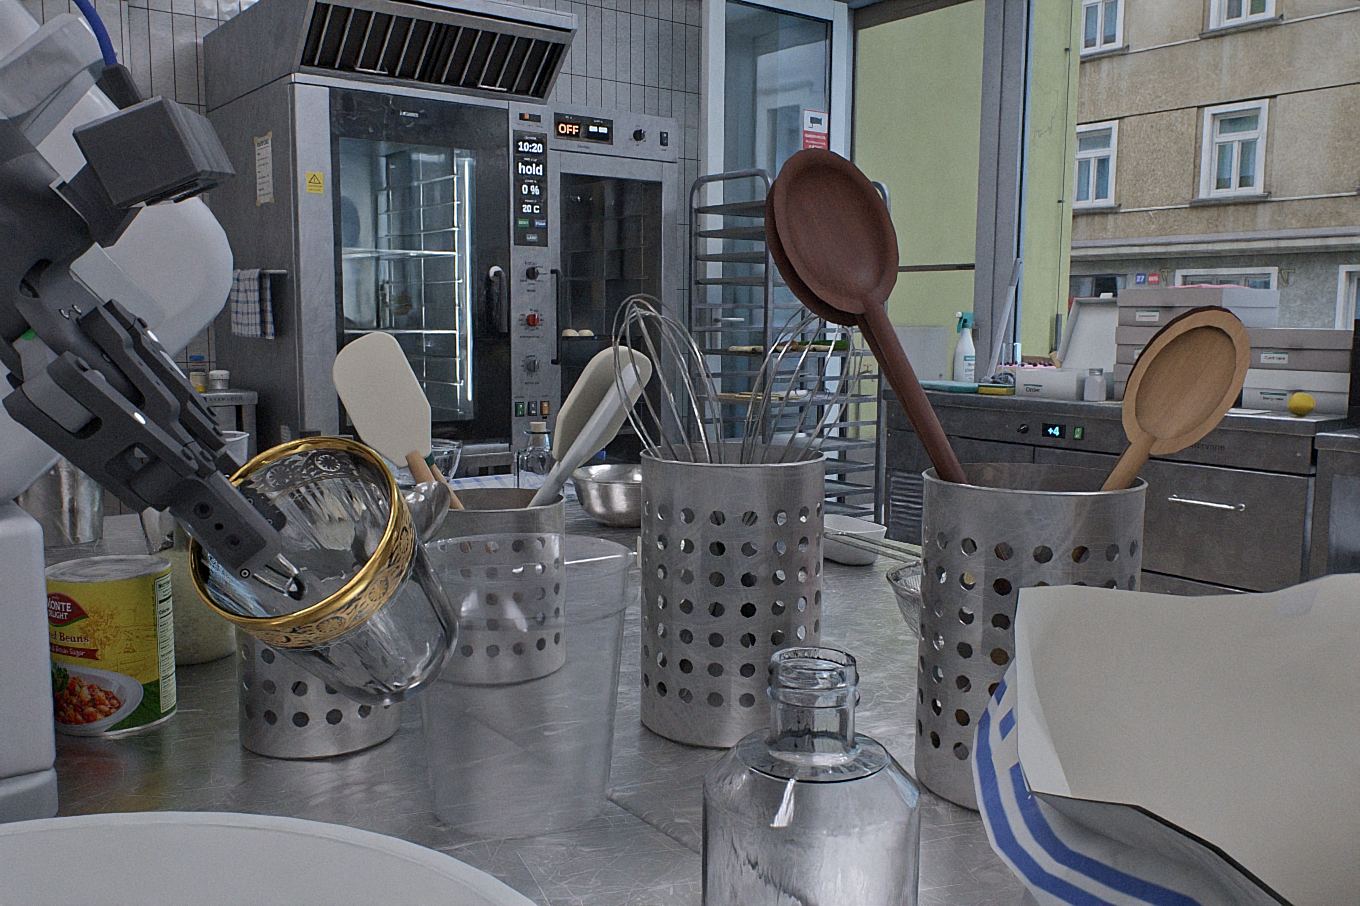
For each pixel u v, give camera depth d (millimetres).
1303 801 297
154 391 406
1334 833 299
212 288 629
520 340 3879
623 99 5155
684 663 782
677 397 5505
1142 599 274
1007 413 3502
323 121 3408
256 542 424
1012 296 4132
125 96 383
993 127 4561
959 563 625
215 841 319
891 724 768
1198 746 291
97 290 592
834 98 5117
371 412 857
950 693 636
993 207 4586
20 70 403
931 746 653
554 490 853
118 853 318
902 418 3838
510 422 3900
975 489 613
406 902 298
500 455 3945
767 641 713
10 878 312
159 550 918
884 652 933
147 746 719
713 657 712
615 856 578
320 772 681
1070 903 189
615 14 5086
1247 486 2931
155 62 3990
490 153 3744
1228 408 608
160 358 441
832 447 4413
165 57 4008
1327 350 2957
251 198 3721
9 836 312
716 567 705
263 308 3591
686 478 706
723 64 4727
